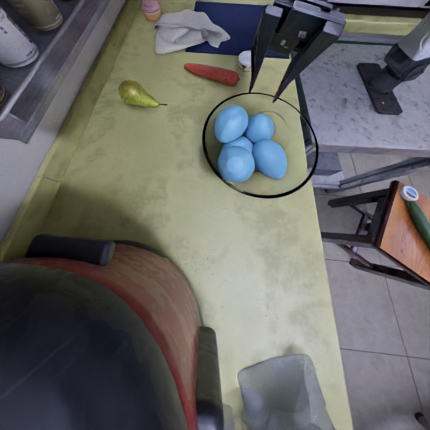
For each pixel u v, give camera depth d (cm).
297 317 28.2
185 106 45.7
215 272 30.6
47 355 8.8
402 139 49.0
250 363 25.9
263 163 31.4
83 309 10.9
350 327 82.8
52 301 10.6
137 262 21.2
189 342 16.9
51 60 24.0
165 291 19.0
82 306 11.1
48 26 25.4
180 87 48.4
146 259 23.6
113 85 48.5
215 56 53.7
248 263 31.2
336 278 90.7
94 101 44.9
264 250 32.1
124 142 41.1
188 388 12.9
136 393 9.1
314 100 54.6
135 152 40.1
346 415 23.9
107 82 48.9
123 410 8.5
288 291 29.6
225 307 28.6
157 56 53.5
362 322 83.5
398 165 67.5
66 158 37.7
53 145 35.3
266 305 28.8
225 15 62.1
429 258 57.8
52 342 9.2
